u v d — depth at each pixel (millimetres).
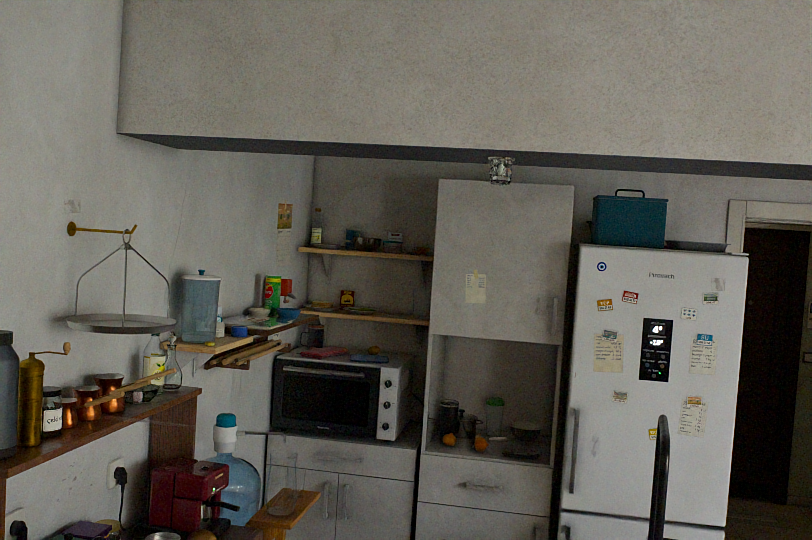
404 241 4176
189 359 2692
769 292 5907
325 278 4256
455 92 2119
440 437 3819
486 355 4098
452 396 4136
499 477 3548
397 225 4180
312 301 4108
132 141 2384
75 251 2133
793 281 5871
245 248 3350
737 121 1999
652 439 3304
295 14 2188
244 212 3310
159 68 2262
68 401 2036
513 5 2085
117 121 2289
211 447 3141
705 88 2009
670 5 2017
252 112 2218
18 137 1869
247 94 2219
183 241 2770
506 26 2090
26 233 1924
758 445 5955
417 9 2129
